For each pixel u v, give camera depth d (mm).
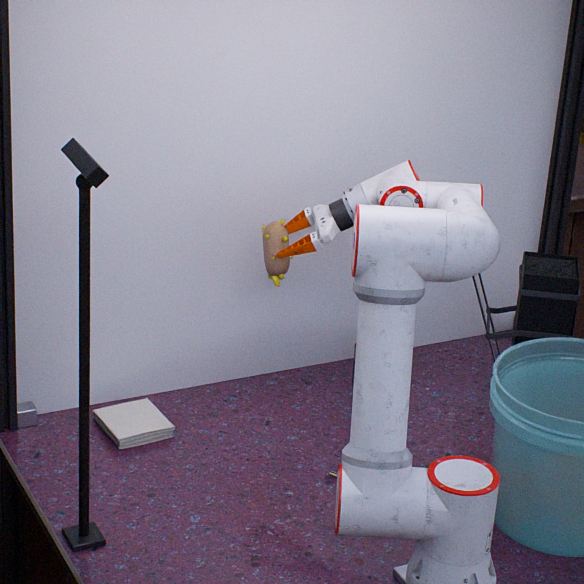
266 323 3289
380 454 2576
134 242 3074
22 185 2923
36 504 2882
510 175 3398
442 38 3177
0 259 2923
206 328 3230
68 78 2872
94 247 3041
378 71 3146
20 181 2918
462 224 2532
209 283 3187
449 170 3323
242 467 3016
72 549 2746
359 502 2580
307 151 3154
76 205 2987
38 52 2827
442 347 3492
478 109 3289
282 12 3000
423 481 2597
